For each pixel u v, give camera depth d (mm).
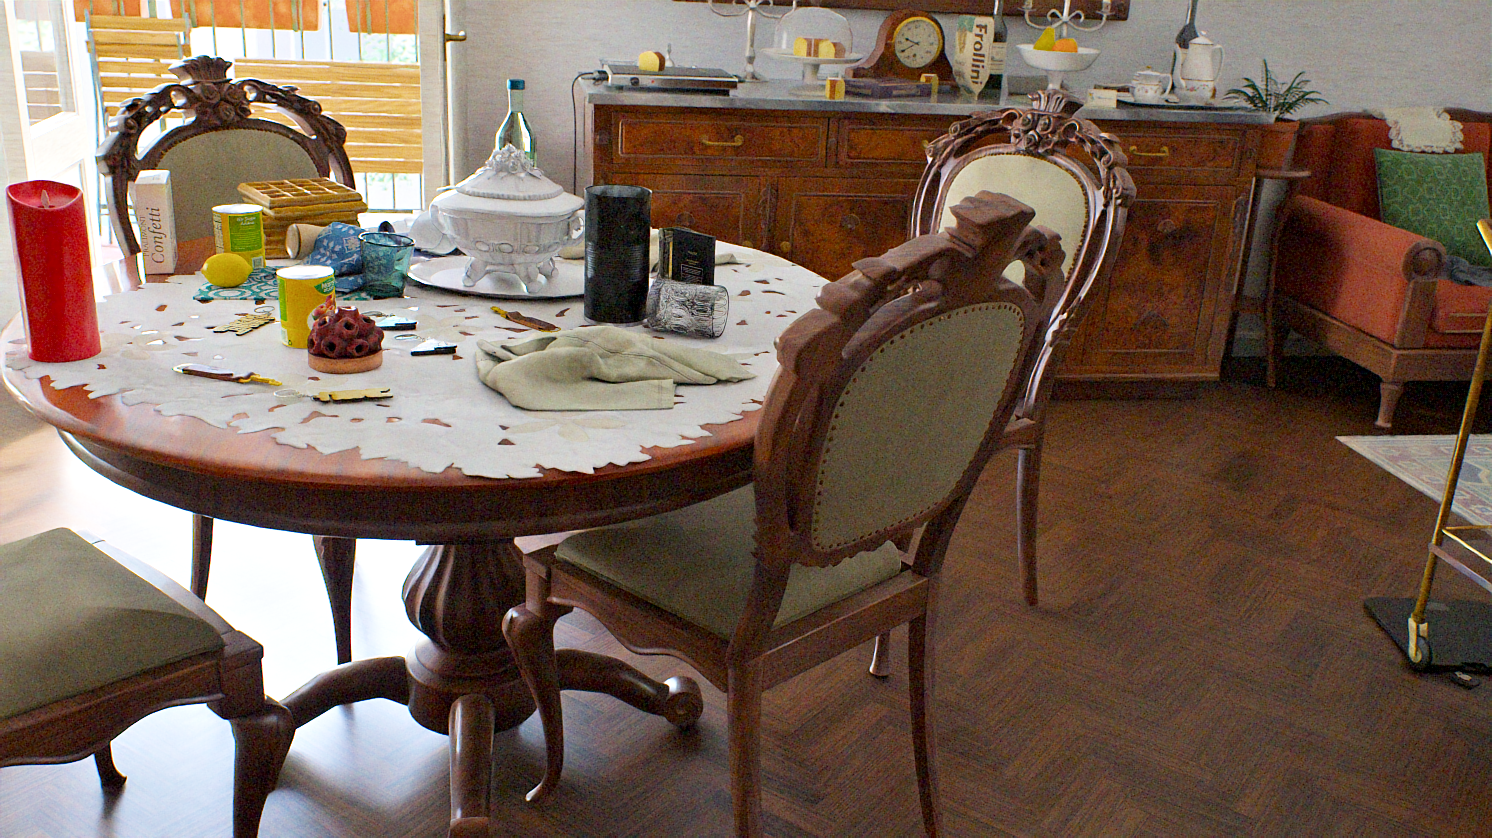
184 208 2505
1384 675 2725
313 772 2239
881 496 1759
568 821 2152
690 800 2220
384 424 1603
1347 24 4487
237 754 1793
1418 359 4042
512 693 2260
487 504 1557
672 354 1829
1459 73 4616
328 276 1846
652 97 3664
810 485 1644
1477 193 4335
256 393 1682
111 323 1925
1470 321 4015
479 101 4102
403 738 2344
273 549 3004
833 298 1514
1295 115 4567
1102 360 4205
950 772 2332
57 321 1734
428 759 2290
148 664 1682
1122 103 4052
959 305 1643
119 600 1736
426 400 1689
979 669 2666
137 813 2116
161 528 3075
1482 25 4569
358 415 1627
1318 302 4402
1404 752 2463
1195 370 4273
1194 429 4072
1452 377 4084
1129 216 4049
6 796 2139
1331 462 3865
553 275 2259
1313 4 4443
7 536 2998
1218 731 2498
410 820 2134
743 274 2387
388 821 2129
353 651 2610
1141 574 3109
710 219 3835
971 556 3153
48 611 1691
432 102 3545
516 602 2215
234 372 1736
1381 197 4347
